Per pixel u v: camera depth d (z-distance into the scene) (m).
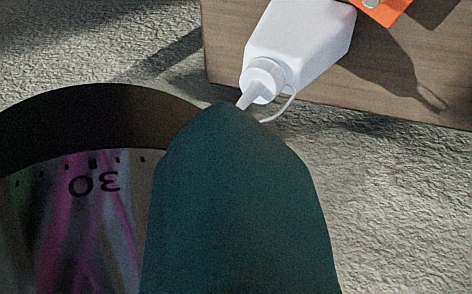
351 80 0.403
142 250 0.069
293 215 0.057
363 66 0.393
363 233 0.347
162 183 0.063
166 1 0.660
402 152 0.411
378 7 0.329
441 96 0.382
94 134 0.094
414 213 0.359
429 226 0.349
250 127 0.066
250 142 0.062
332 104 0.420
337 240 0.343
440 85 0.378
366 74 0.395
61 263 0.067
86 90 0.110
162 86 0.501
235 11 0.410
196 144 0.060
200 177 0.055
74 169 0.085
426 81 0.380
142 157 0.089
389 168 0.396
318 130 0.437
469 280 0.315
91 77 0.520
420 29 0.363
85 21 0.623
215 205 0.051
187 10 0.636
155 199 0.061
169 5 0.650
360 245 0.339
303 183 0.065
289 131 0.438
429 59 0.371
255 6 0.402
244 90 0.316
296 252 0.052
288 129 0.440
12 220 0.077
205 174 0.055
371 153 0.411
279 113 0.294
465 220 0.352
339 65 0.400
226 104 0.067
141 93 0.112
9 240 0.074
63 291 0.063
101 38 0.586
